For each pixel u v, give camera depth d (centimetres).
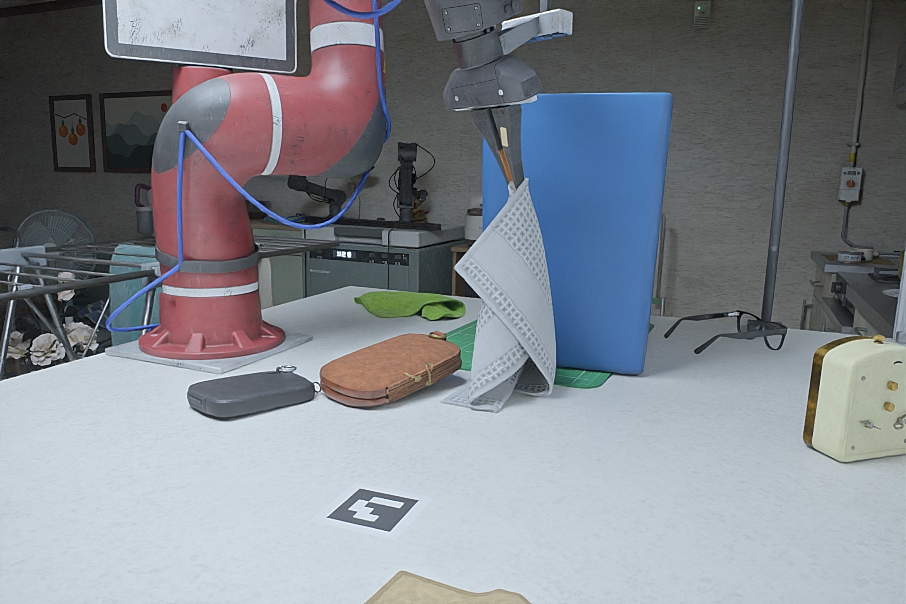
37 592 41.7
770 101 307.0
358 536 49.8
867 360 62.4
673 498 56.9
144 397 78.6
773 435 71.5
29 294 121.7
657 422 74.7
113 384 82.9
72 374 86.4
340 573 45.1
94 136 471.4
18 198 513.2
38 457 61.4
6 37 490.1
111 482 57.0
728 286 327.5
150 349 92.7
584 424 73.7
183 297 93.5
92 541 47.8
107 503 53.4
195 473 59.3
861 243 302.3
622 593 43.6
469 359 97.5
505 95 72.2
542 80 345.3
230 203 92.4
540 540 49.9
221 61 92.5
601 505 55.4
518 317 78.7
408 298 132.7
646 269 87.8
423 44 366.6
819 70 297.2
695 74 317.3
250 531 50.0
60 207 496.5
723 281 328.0
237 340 94.9
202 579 43.9
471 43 71.3
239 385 76.9
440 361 83.2
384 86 97.8
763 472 62.3
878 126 292.1
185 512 52.5
